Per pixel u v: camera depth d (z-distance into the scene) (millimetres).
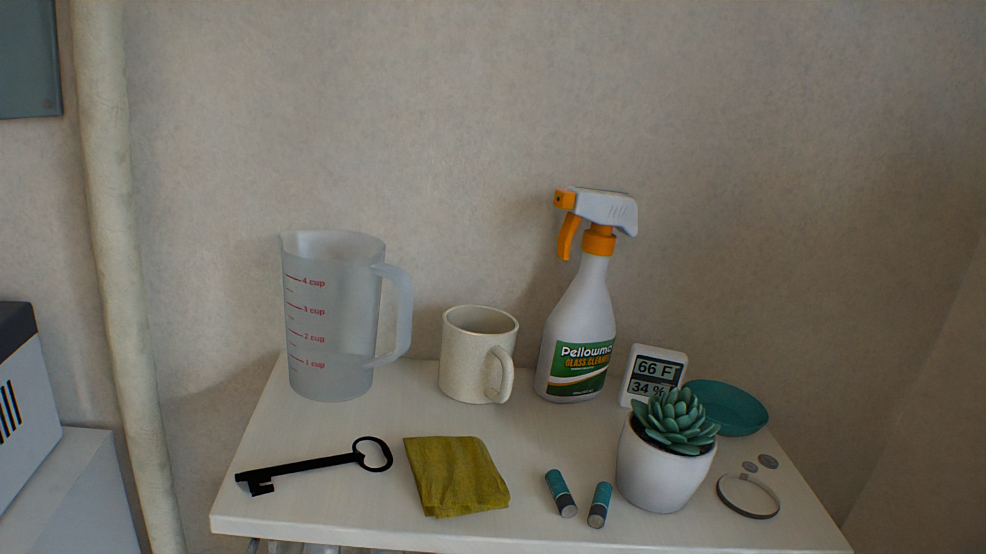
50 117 565
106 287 583
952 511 730
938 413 713
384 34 532
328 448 560
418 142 590
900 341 691
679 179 601
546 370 646
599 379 661
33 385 643
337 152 596
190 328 705
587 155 592
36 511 616
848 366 715
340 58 545
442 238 645
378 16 523
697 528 507
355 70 551
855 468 805
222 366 732
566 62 542
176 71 547
